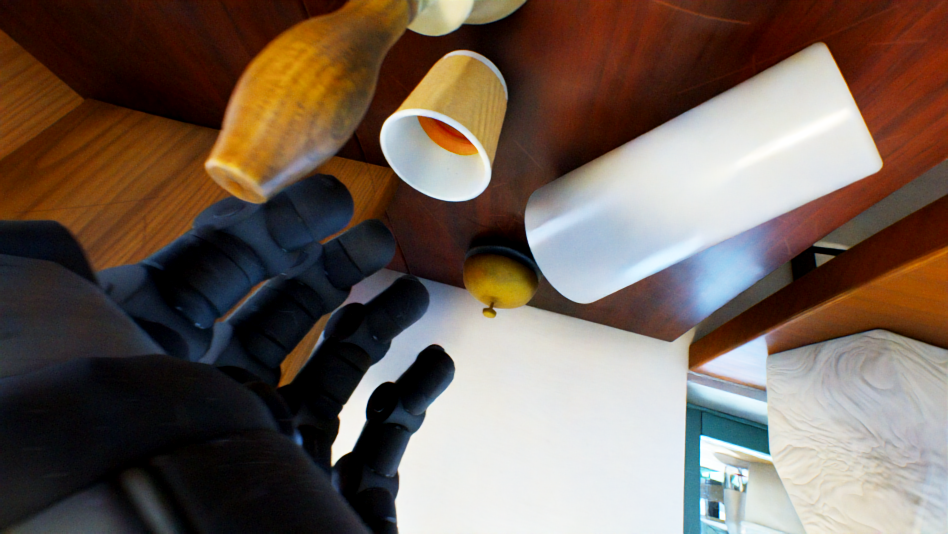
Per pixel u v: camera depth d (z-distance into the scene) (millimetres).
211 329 123
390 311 176
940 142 182
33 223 73
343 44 91
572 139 234
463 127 170
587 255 206
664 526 365
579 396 424
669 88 190
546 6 173
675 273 326
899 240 221
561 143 239
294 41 85
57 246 71
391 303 177
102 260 263
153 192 293
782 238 257
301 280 155
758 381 405
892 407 244
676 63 179
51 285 60
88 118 331
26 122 366
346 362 166
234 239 122
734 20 159
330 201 138
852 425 262
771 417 321
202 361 128
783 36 160
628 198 183
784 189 152
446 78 184
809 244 255
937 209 207
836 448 266
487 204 316
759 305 331
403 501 374
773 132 144
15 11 280
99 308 59
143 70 292
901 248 219
